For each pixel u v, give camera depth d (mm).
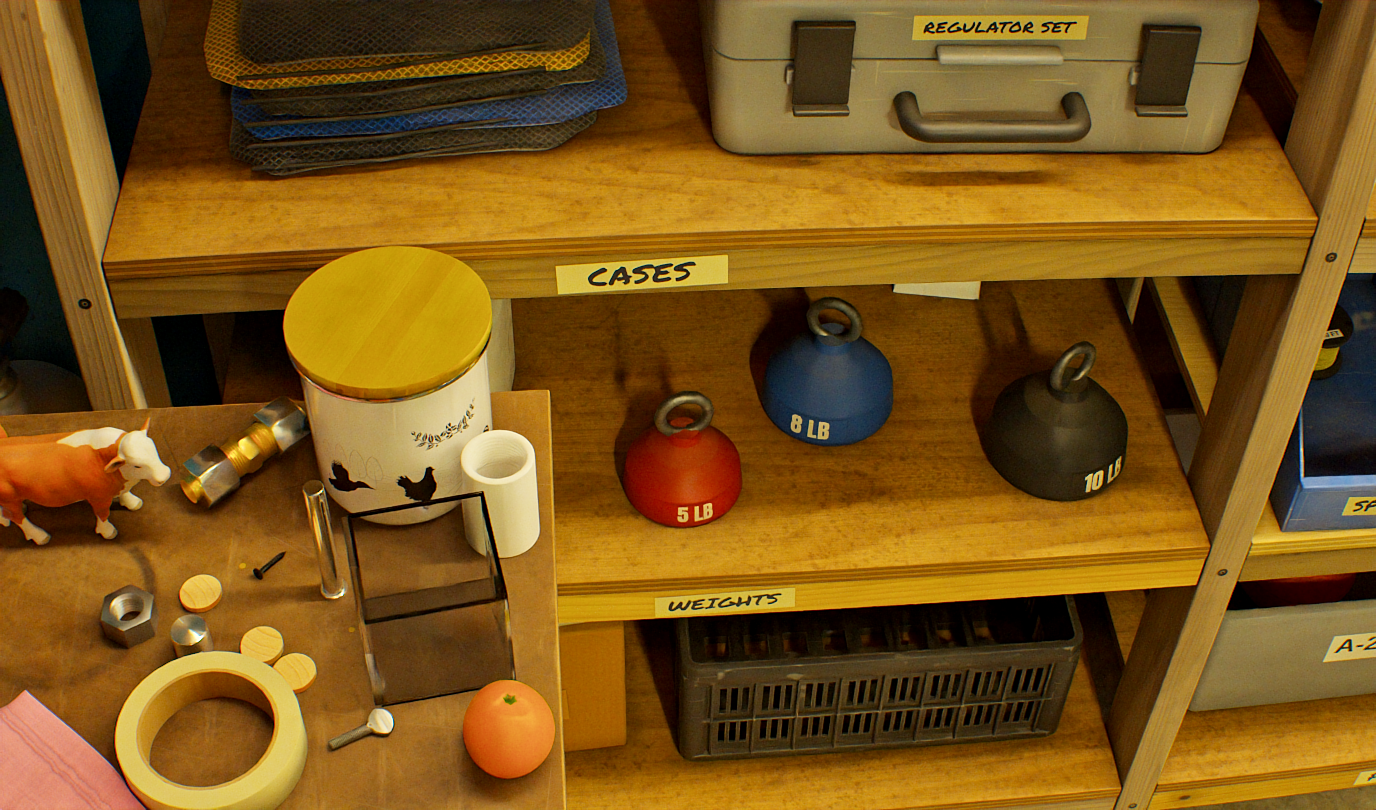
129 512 1046
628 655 1904
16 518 1009
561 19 1217
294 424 1069
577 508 1528
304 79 1211
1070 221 1237
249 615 996
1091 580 1538
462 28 1208
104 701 949
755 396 1630
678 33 1385
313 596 1008
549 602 1011
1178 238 1258
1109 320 1720
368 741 940
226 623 991
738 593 1502
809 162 1272
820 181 1257
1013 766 1817
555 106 1246
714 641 1916
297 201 1226
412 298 1005
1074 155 1291
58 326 1907
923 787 1797
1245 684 1838
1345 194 1236
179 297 1210
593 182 1248
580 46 1232
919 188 1255
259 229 1204
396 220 1213
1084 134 1222
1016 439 1538
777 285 1257
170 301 1211
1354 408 1640
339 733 943
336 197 1230
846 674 1710
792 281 1255
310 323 988
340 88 1222
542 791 923
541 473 1080
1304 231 1261
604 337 1678
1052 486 1536
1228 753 1831
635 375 1644
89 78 1149
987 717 1846
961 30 1199
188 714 946
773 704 1851
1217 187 1273
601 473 1557
